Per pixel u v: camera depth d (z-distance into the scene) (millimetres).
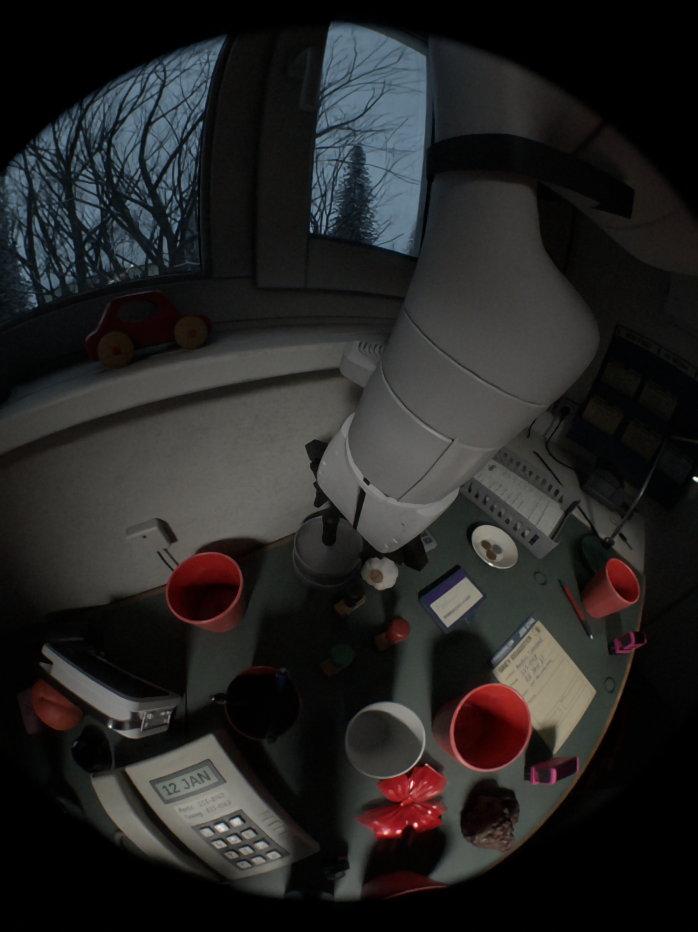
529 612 342
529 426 984
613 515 532
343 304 381
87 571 263
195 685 246
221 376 201
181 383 184
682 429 394
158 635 290
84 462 204
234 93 98
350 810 132
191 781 119
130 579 319
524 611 345
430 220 50
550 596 361
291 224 251
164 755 133
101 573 280
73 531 227
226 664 278
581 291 590
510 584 392
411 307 70
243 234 244
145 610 316
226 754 155
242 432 304
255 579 392
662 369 418
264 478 368
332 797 147
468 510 549
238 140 155
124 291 210
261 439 326
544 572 406
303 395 324
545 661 265
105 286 197
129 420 216
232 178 189
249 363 209
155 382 171
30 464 163
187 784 114
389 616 355
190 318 194
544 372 52
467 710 227
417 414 85
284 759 186
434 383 73
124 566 301
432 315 62
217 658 282
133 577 321
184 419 252
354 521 206
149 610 318
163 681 238
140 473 252
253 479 357
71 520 220
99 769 93
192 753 145
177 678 247
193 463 288
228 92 94
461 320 56
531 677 250
